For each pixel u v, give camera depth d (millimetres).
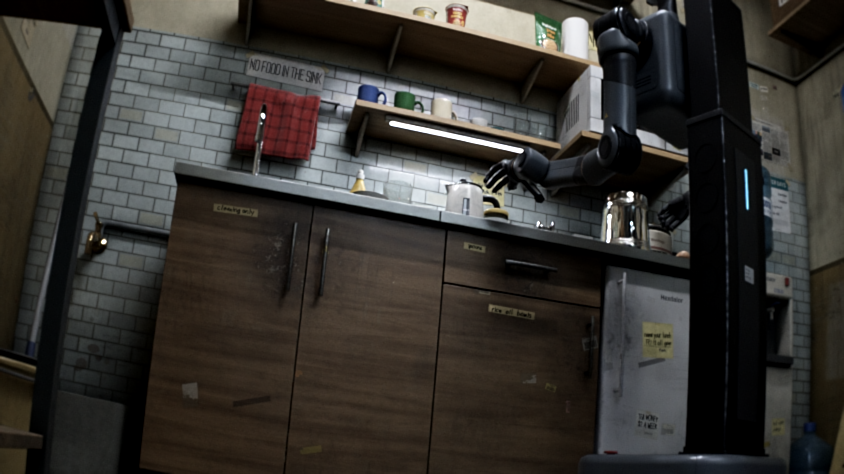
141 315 2453
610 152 1698
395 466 1993
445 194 2806
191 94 2661
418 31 2712
